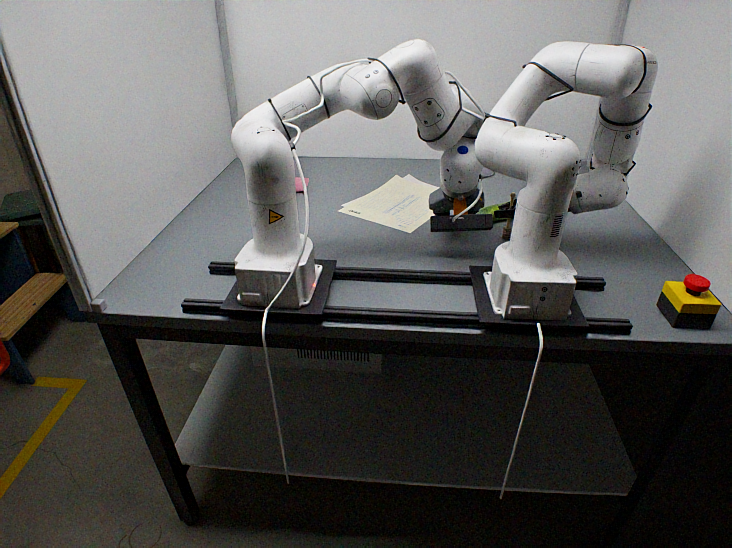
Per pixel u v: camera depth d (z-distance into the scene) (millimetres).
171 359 1781
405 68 717
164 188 1099
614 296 851
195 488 1313
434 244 1028
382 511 1255
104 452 1413
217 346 1847
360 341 811
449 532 1202
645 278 903
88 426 1499
